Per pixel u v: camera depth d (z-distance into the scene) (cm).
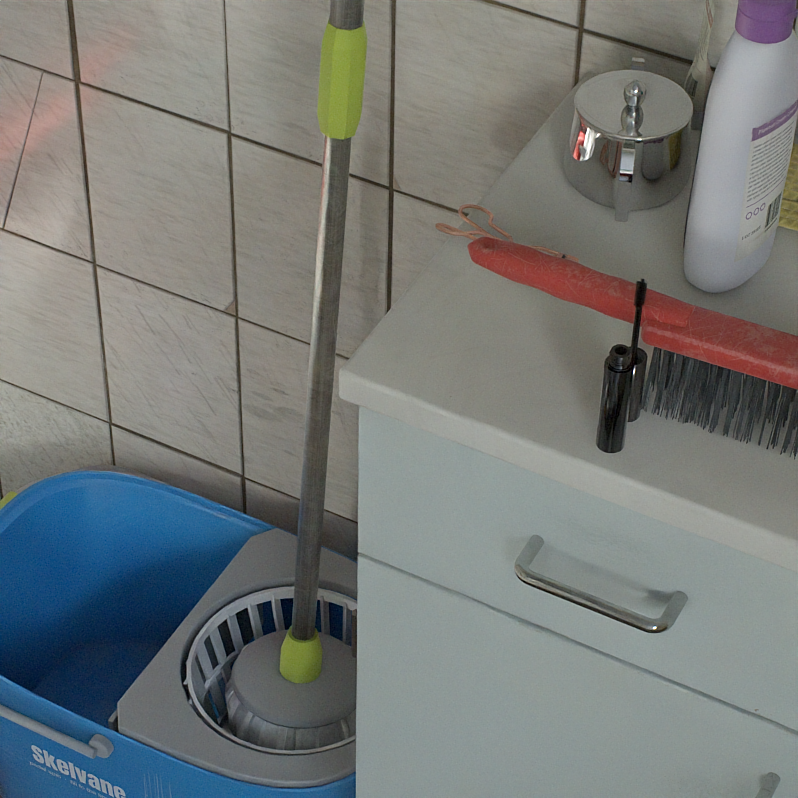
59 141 197.4
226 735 190.6
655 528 134.5
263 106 182.4
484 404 136.1
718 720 142.6
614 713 147.4
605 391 130.0
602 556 138.4
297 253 191.1
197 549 215.7
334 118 162.8
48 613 220.9
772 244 145.7
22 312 215.4
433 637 152.0
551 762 154.1
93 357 214.3
